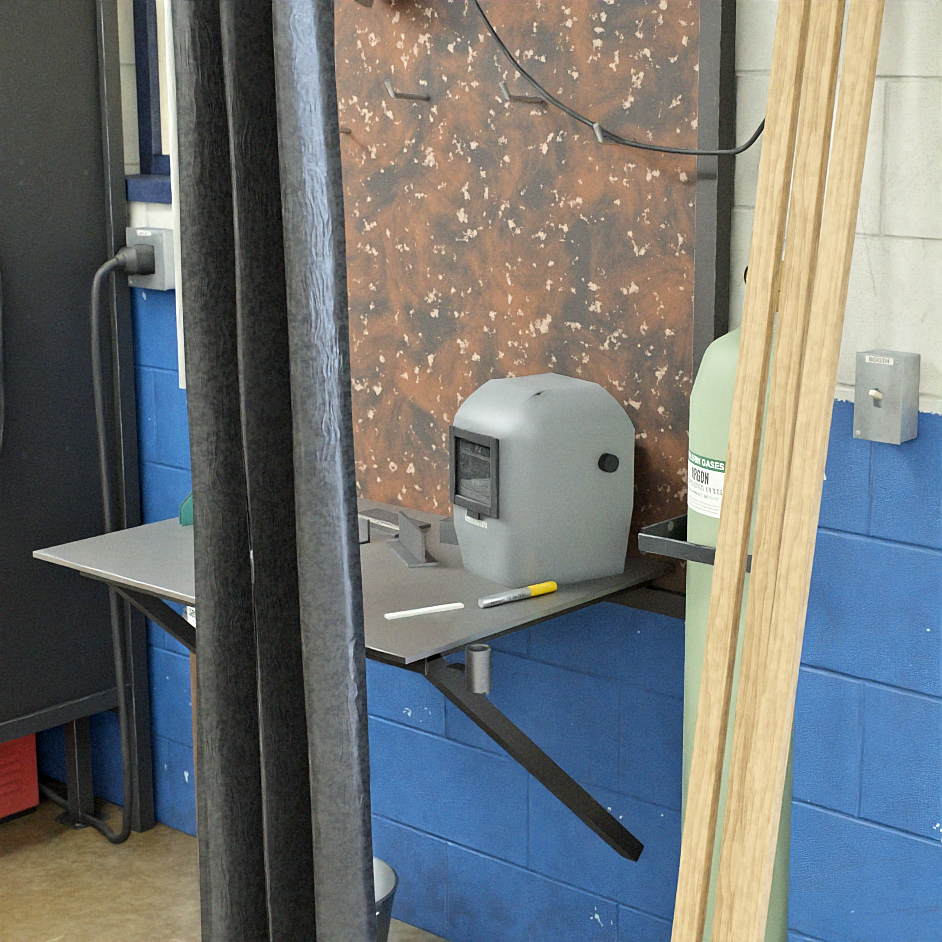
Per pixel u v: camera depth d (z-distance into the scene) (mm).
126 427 3994
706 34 2867
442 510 3424
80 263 3869
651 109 2975
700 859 2517
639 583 3081
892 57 2469
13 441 3811
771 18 2866
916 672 2600
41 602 3919
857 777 2692
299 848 2639
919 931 2667
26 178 3744
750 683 2467
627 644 3258
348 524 2457
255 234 2427
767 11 2868
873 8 2319
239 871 2677
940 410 2509
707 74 2878
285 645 2571
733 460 2474
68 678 3998
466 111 3228
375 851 3779
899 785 2649
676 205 2974
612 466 2922
